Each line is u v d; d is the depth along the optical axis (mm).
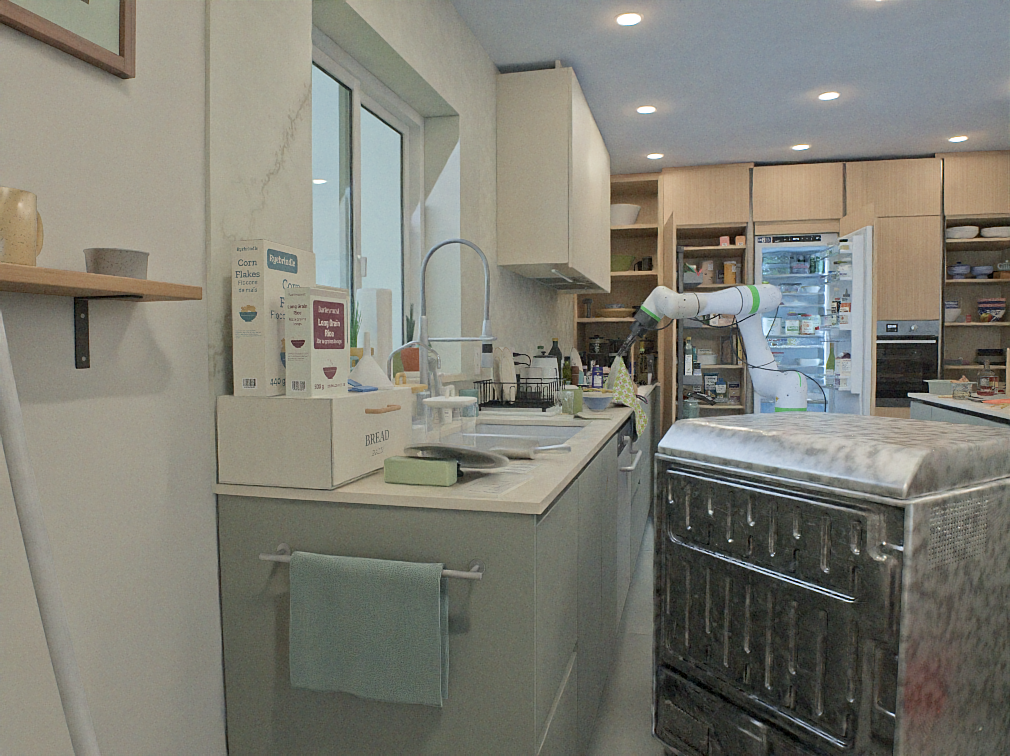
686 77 3301
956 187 4474
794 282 5240
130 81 1101
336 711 1264
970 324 4682
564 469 1451
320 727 1274
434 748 1216
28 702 926
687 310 2832
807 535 1507
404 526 1211
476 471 1432
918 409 3652
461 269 2715
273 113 1476
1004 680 1516
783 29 2776
